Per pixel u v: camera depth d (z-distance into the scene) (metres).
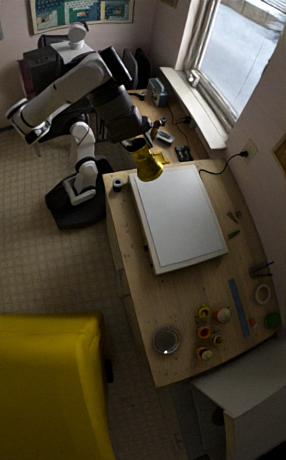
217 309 0.835
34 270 1.695
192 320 0.838
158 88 1.407
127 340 1.533
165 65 1.560
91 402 0.353
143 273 0.909
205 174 1.124
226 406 0.436
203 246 0.902
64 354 0.393
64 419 0.316
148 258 0.935
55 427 0.301
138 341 1.081
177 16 1.067
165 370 0.746
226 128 1.189
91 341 0.580
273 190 0.852
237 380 0.590
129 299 1.056
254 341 0.794
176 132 1.413
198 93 1.325
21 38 1.282
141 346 0.974
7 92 1.790
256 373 0.570
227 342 0.797
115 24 1.419
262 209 0.956
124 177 1.080
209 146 1.130
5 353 0.373
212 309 0.858
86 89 0.400
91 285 1.688
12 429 0.272
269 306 0.863
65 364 0.378
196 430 0.635
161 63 1.617
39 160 2.109
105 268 1.749
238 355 0.819
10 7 0.911
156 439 1.117
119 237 0.963
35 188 1.984
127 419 1.225
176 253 0.884
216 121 1.218
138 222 0.995
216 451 0.479
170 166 1.125
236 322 0.835
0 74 1.553
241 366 0.702
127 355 1.482
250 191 1.028
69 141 2.221
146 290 0.881
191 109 1.239
